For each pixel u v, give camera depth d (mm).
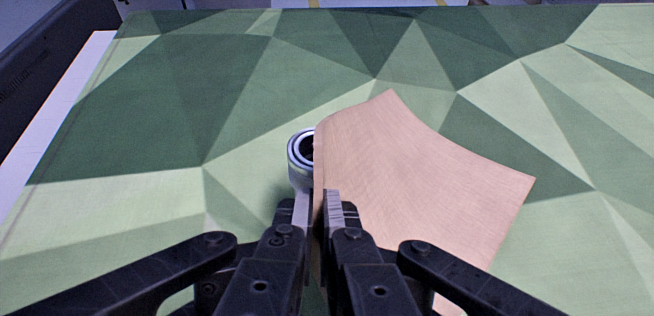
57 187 243
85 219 226
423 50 398
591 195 260
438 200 242
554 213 247
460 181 258
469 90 347
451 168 267
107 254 210
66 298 61
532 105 335
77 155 264
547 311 66
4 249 210
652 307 203
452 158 274
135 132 284
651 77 380
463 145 291
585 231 237
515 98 341
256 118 303
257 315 54
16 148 270
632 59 406
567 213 247
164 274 70
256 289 62
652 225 243
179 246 81
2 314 184
